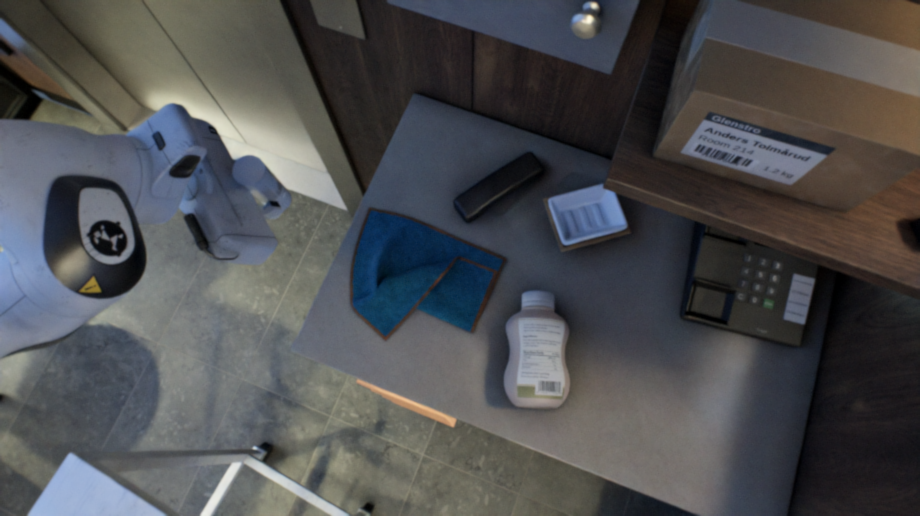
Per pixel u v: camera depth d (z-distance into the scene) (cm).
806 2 51.7
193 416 179.4
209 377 183.0
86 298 49.1
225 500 171.9
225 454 142.6
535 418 92.6
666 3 66.8
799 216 58.2
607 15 63.7
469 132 108.4
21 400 180.7
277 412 179.8
